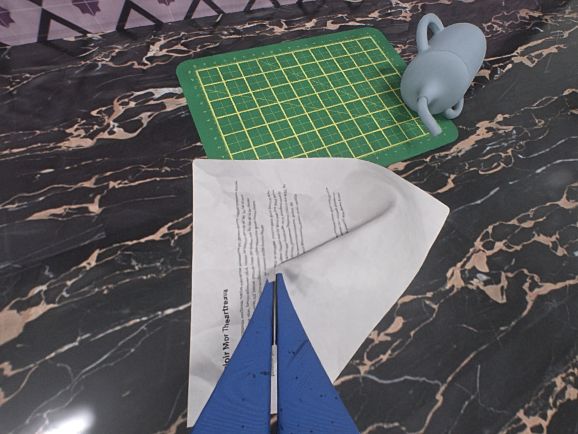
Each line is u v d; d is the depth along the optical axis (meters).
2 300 0.171
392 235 0.179
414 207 0.223
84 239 0.193
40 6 0.239
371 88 0.290
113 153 0.223
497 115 0.301
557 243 0.242
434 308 0.204
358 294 0.177
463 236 0.233
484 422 0.177
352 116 0.270
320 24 0.329
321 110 0.268
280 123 0.255
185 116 0.248
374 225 0.174
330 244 0.175
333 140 0.255
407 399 0.177
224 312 0.183
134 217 0.204
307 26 0.324
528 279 0.224
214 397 0.088
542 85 0.335
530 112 0.311
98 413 0.155
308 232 0.213
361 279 0.177
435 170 0.258
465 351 0.194
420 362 0.187
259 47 0.295
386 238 0.176
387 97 0.288
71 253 0.188
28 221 0.193
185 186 0.219
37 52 0.256
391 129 0.270
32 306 0.172
